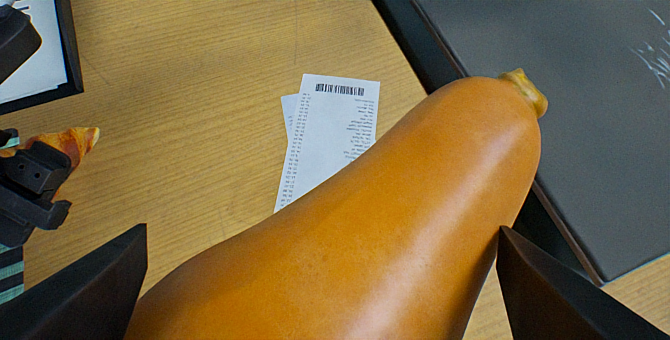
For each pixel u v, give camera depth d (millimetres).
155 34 570
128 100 518
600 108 570
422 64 697
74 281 92
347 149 497
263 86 537
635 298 573
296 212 120
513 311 110
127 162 479
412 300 106
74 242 435
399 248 109
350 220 113
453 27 628
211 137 499
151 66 544
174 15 588
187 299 106
